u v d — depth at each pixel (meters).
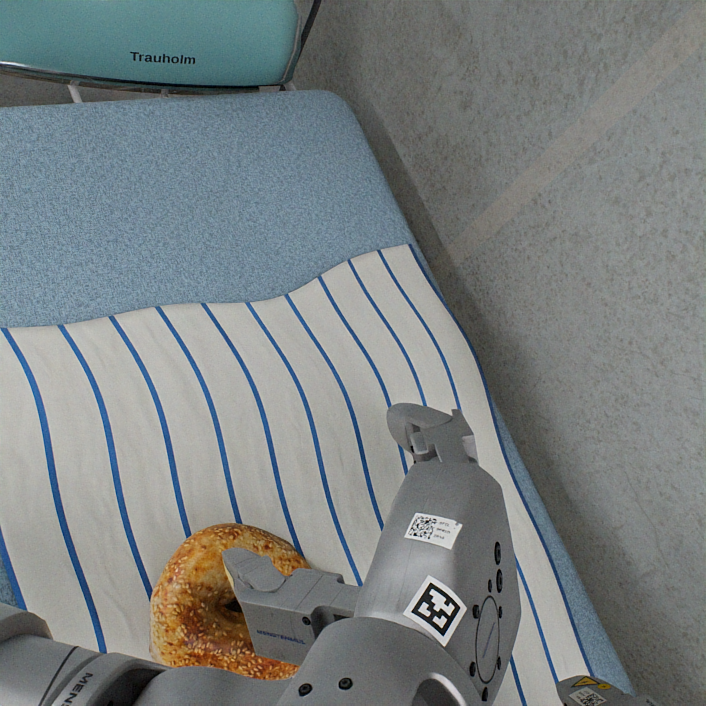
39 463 0.337
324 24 0.729
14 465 0.332
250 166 0.469
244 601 0.233
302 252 0.459
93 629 0.320
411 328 0.472
